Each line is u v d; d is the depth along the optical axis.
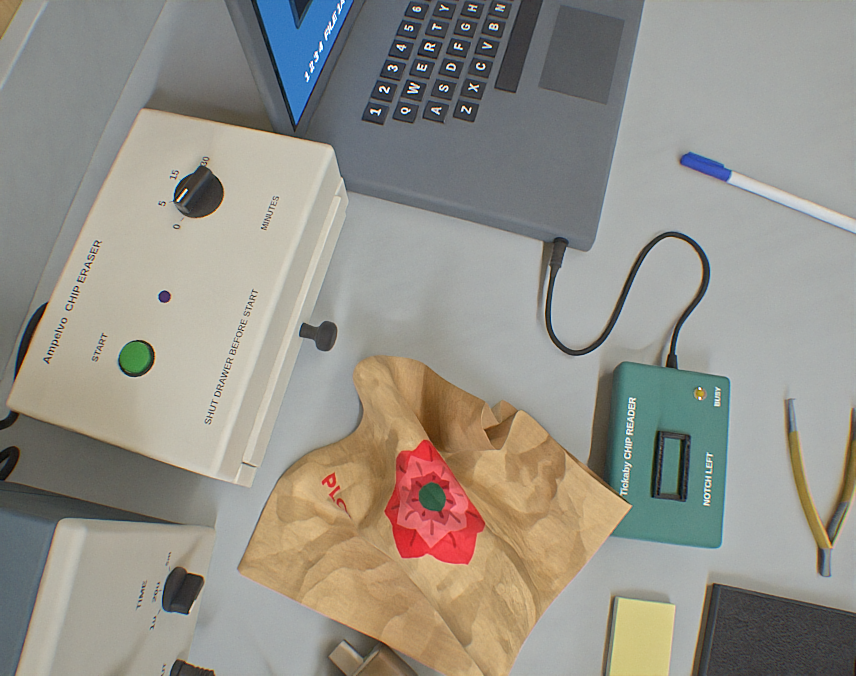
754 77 0.449
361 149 0.409
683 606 0.344
